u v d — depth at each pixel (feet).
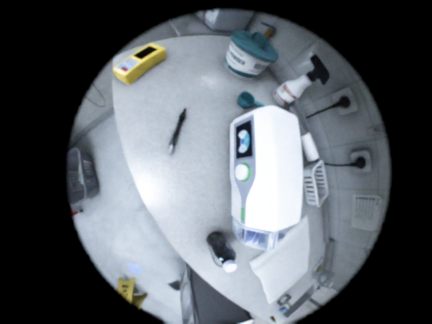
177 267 3.301
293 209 0.645
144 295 2.402
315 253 1.510
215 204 0.895
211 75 0.911
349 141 0.899
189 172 0.835
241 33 0.607
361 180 0.877
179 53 0.785
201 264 0.824
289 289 1.293
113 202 2.663
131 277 2.487
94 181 2.357
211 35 0.917
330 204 1.473
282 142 0.624
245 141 0.727
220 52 0.954
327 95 0.886
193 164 0.847
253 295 1.011
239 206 0.767
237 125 0.787
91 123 2.075
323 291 2.024
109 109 2.345
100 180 2.483
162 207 0.753
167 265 3.174
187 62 0.822
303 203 1.284
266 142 0.619
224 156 0.934
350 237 1.138
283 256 1.152
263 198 0.639
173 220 0.776
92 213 2.220
